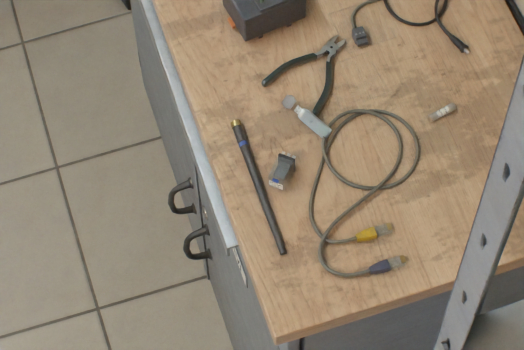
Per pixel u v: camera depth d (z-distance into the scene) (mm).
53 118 2616
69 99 2638
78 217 2502
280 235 1497
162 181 2541
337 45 1625
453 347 1026
